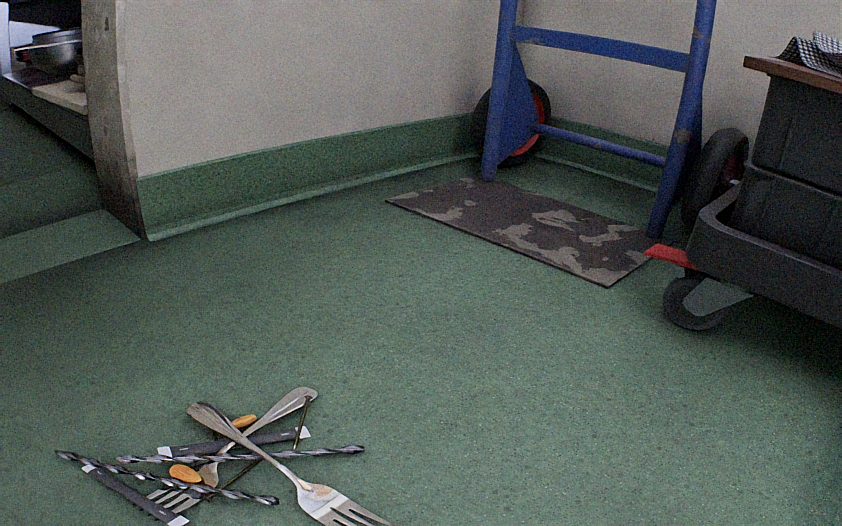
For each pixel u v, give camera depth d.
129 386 0.432
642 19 0.823
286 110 0.743
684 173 0.733
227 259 0.648
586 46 0.698
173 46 0.580
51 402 0.398
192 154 0.677
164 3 0.540
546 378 0.477
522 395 0.455
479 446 0.399
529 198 0.860
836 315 0.381
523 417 0.430
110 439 0.371
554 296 0.606
